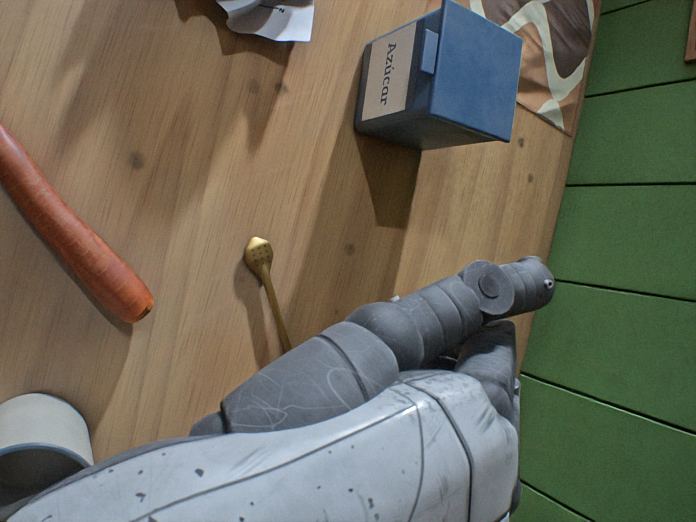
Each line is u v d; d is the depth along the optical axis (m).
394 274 0.433
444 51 0.309
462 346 0.152
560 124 0.532
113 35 0.298
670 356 0.410
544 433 0.493
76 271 0.285
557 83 0.523
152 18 0.308
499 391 0.111
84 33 0.289
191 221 0.337
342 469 0.086
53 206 0.273
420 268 0.447
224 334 0.357
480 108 0.330
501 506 0.105
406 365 0.115
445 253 0.462
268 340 0.376
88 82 0.293
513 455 0.105
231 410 0.096
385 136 0.392
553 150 0.531
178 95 0.323
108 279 0.287
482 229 0.484
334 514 0.082
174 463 0.081
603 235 0.492
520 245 0.517
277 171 0.366
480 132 0.334
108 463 0.083
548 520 0.464
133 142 0.311
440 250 0.458
